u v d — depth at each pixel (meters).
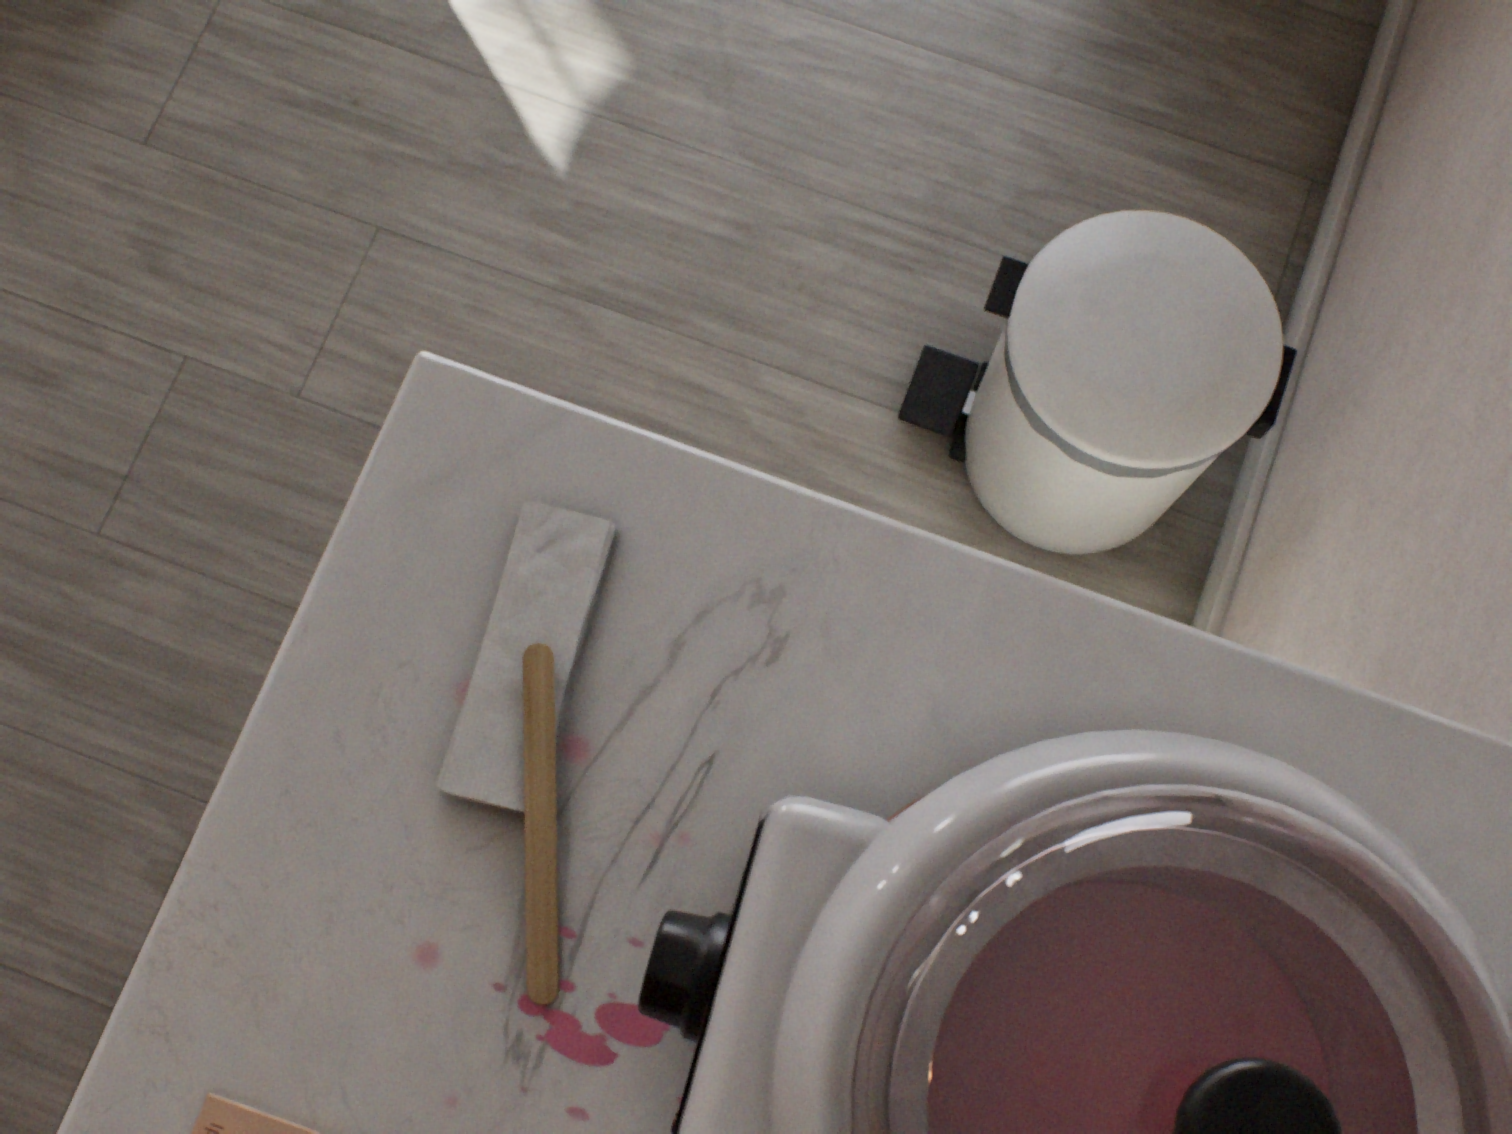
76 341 1.494
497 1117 0.476
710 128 1.559
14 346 1.492
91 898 1.368
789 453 1.477
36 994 1.348
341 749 0.503
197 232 1.523
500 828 0.498
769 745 0.505
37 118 1.551
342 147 1.548
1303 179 1.555
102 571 1.439
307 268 1.516
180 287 1.509
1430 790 0.505
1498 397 0.896
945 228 1.536
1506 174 1.034
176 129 1.550
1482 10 1.255
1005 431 1.298
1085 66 1.582
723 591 0.518
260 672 1.419
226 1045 0.480
